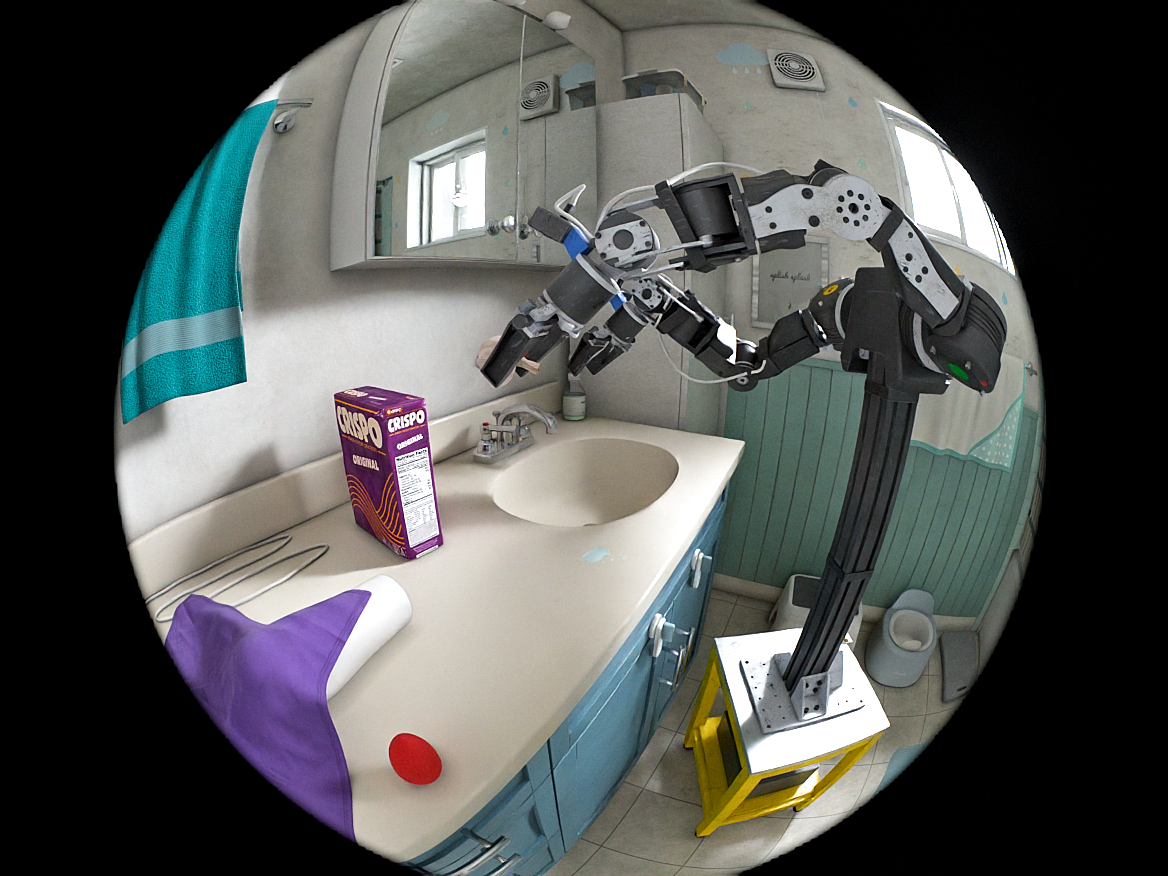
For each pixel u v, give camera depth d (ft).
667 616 2.325
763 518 4.963
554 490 3.232
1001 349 0.856
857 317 1.588
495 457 2.843
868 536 1.704
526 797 1.165
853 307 1.611
